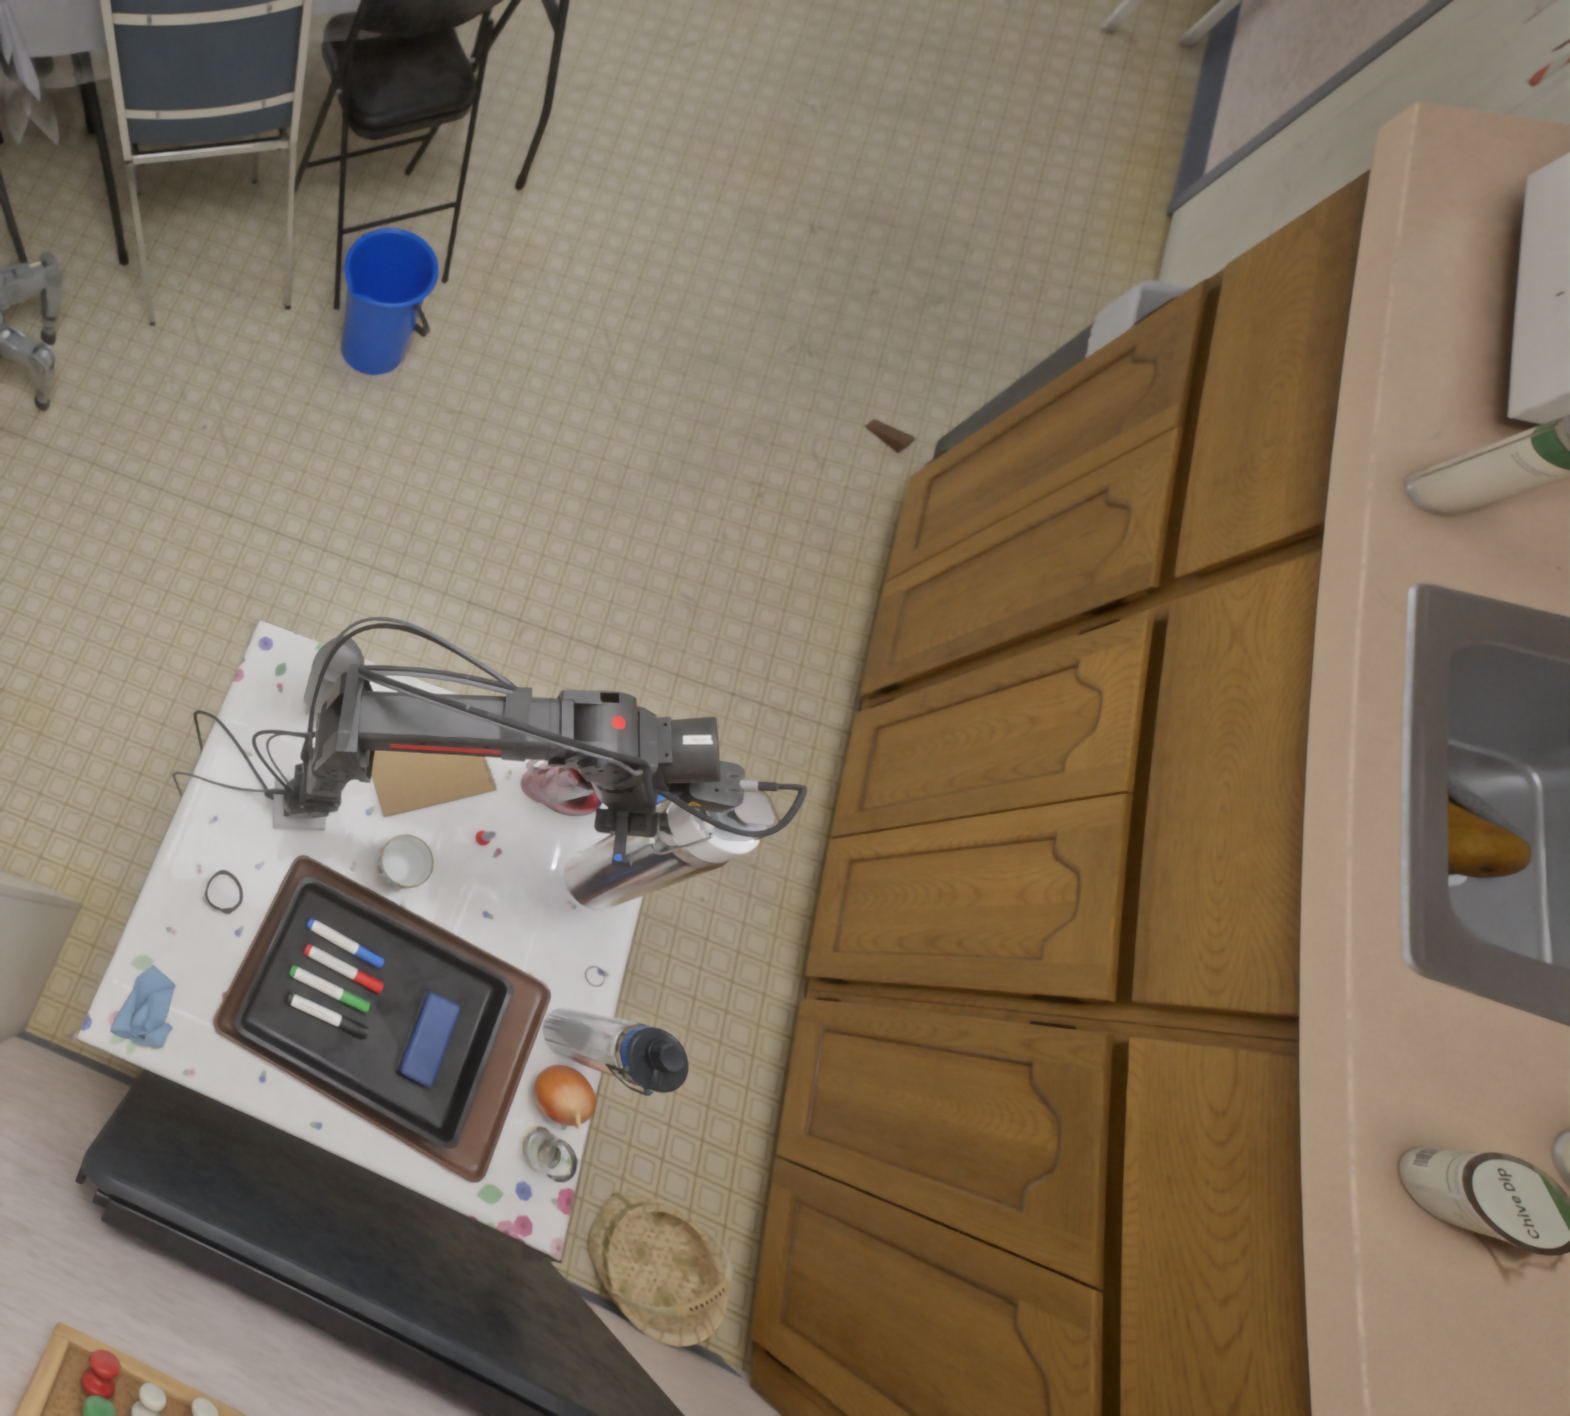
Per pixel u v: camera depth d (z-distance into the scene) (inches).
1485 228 47.92
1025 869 52.65
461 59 75.95
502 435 86.49
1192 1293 38.24
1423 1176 33.90
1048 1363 42.24
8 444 84.85
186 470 84.49
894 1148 54.01
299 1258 34.94
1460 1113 35.28
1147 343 60.90
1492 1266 33.81
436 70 75.22
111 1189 34.82
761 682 78.84
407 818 44.60
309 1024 40.96
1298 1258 35.72
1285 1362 35.14
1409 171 49.04
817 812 75.24
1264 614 45.98
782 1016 70.03
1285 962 39.34
